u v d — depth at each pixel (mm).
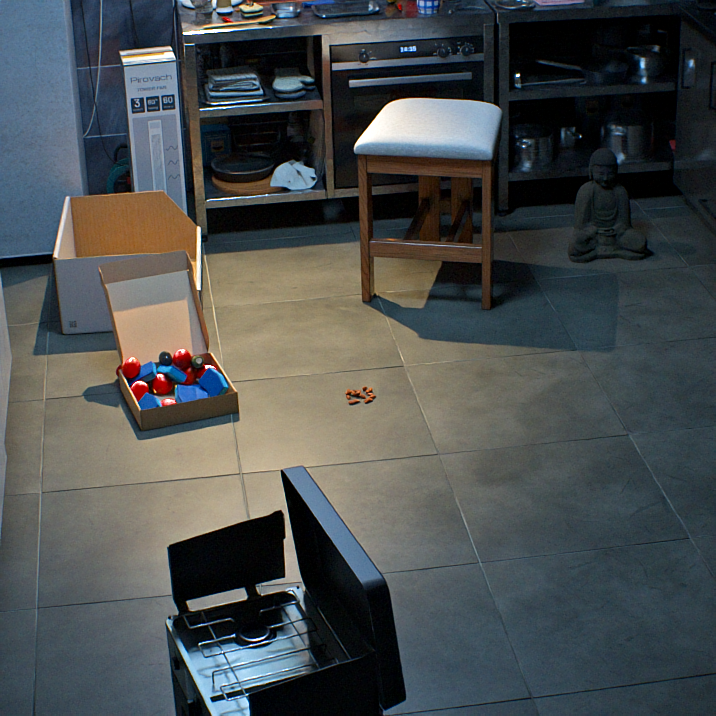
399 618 4234
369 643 3329
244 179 6520
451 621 4215
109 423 5208
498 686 3968
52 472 4941
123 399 5351
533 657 4068
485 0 6454
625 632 4147
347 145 6428
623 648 4087
